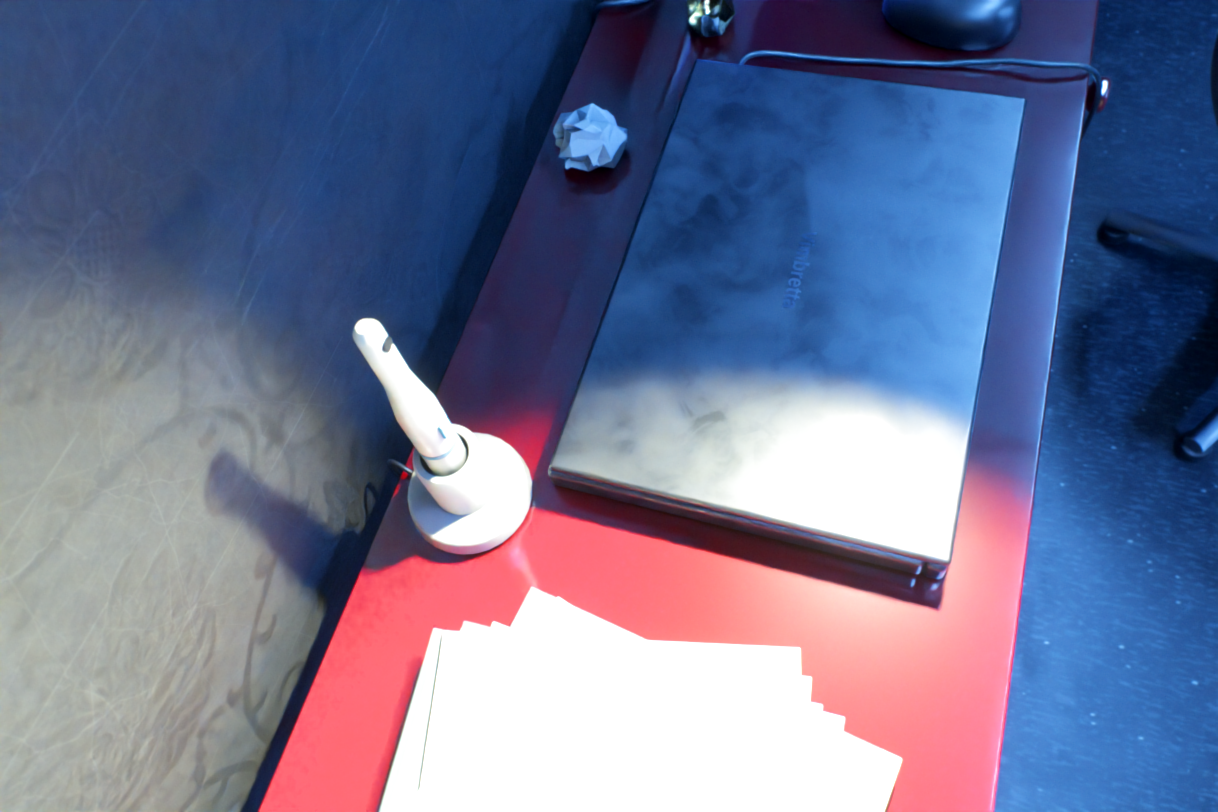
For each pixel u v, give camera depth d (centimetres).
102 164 41.0
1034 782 119.7
